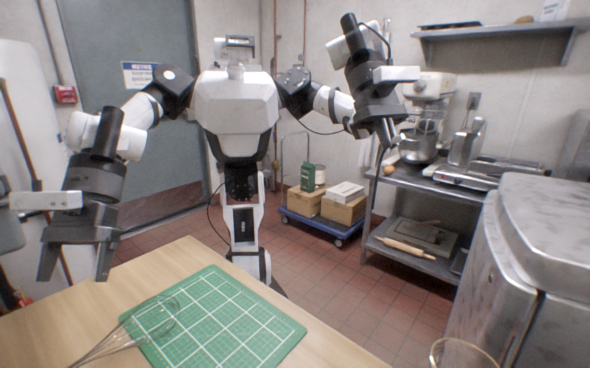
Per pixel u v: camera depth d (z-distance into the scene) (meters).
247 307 0.562
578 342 0.634
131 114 0.782
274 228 2.610
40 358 0.458
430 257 1.842
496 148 1.912
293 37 2.715
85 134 0.480
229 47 0.828
